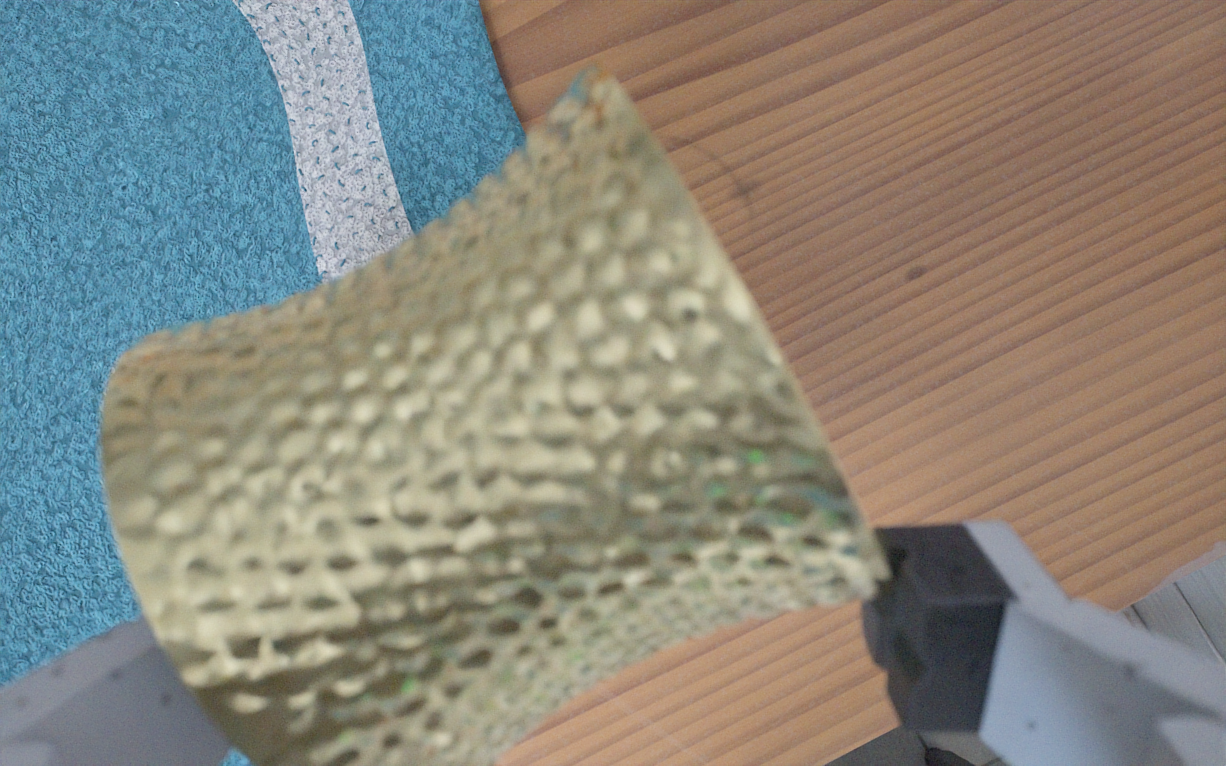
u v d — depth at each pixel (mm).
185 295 250
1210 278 241
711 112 258
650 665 228
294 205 254
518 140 252
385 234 251
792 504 72
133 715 82
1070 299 242
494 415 75
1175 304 240
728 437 71
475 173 251
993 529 98
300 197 254
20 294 253
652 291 70
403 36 261
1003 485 233
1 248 256
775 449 70
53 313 251
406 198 252
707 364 69
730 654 228
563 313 73
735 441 70
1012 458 234
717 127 257
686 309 69
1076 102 253
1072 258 244
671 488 73
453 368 77
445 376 77
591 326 72
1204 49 254
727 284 67
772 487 72
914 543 96
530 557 77
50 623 234
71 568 236
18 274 253
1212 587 837
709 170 254
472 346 76
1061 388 237
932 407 238
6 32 270
